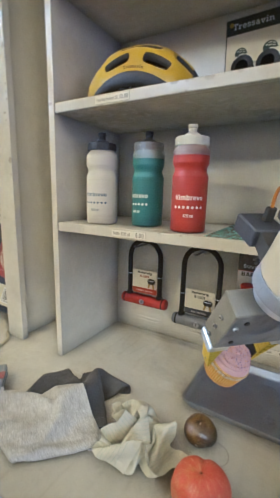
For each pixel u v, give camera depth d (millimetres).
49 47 626
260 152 693
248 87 466
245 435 543
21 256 819
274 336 347
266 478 462
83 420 546
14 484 442
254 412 596
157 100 546
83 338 858
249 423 567
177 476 396
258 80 438
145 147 616
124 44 822
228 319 303
